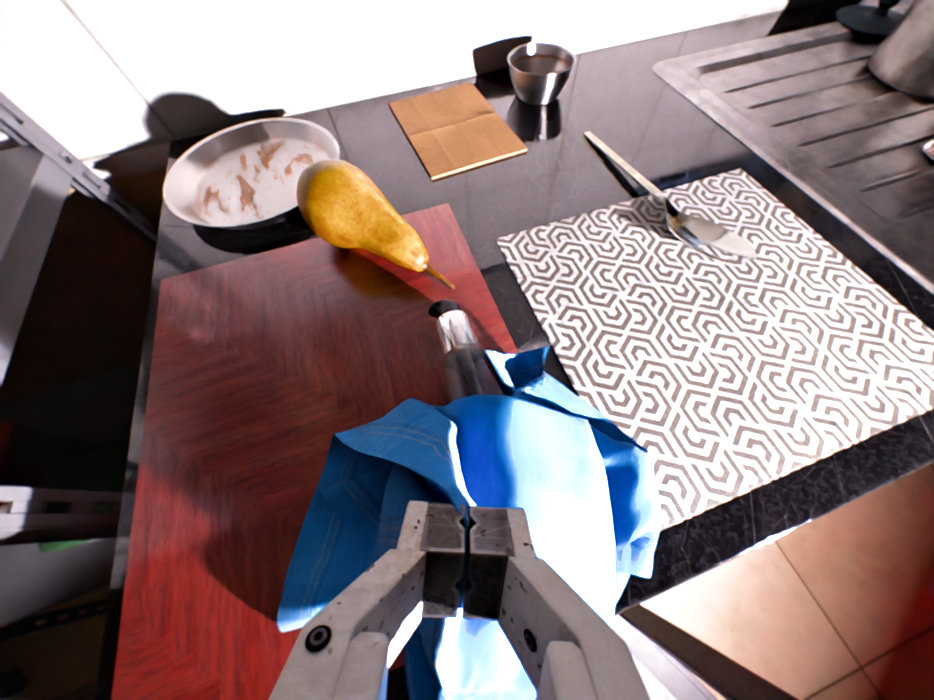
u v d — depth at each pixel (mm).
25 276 299
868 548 919
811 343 269
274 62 400
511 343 274
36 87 353
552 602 59
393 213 281
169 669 184
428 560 68
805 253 313
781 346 268
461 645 171
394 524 132
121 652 188
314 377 265
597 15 475
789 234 324
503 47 469
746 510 216
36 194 332
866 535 933
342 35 401
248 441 242
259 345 280
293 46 394
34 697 821
